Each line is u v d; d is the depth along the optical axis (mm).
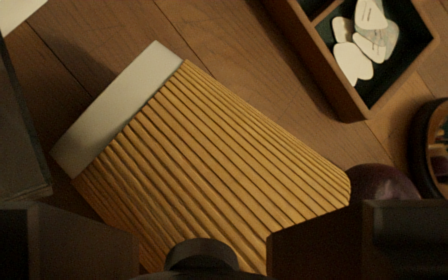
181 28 335
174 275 65
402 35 421
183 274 65
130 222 243
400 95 418
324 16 364
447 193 397
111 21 314
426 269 80
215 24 347
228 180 234
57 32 298
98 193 243
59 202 286
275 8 359
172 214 234
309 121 373
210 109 245
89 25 307
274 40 368
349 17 397
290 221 237
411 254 86
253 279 65
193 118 238
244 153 240
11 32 286
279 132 262
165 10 331
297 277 132
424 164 402
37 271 94
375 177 336
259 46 361
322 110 380
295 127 366
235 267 69
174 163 233
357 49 388
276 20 365
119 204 240
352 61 385
